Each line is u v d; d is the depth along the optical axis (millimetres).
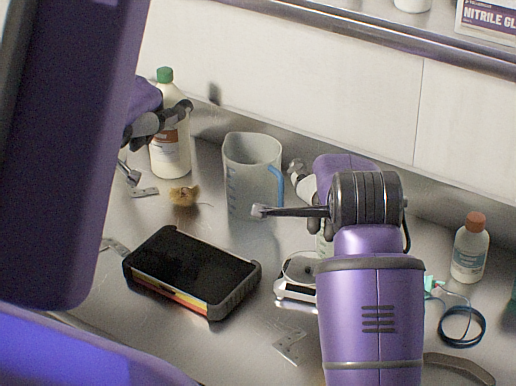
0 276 508
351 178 1083
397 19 1318
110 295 1520
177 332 1443
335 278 1041
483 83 1487
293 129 1774
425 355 1368
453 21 1312
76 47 514
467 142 1567
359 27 1315
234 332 1442
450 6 1359
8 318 593
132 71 535
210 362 1387
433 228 1663
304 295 1486
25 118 517
